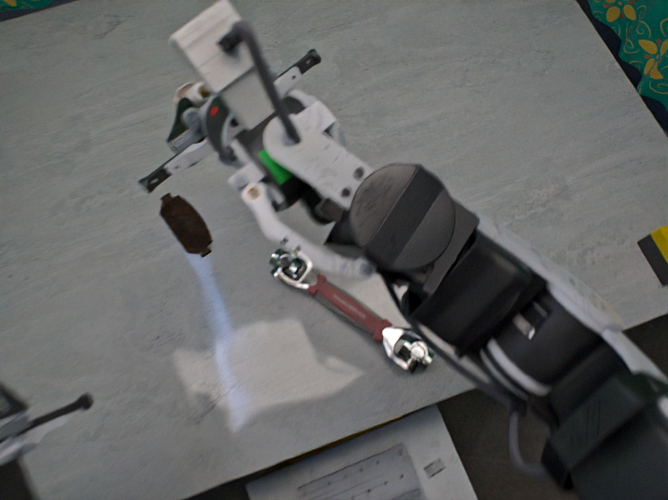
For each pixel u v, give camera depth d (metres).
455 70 0.774
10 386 0.627
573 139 0.731
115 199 0.710
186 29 0.247
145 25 0.812
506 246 0.301
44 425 0.355
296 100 0.289
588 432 0.255
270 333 0.644
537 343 0.310
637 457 0.227
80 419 0.613
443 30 0.799
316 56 0.396
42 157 0.734
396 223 0.274
